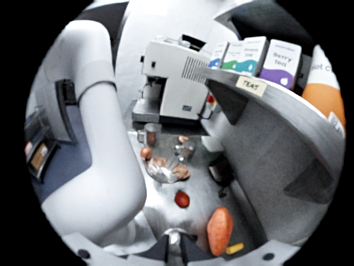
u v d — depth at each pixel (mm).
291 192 107
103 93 54
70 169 664
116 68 652
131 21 357
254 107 348
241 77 131
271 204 207
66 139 808
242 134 415
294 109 58
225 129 530
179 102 616
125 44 520
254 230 205
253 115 356
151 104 722
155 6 294
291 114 62
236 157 439
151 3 251
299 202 102
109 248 61
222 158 433
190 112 690
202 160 528
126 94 875
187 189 366
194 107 670
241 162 405
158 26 488
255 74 148
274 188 221
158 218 239
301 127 51
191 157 471
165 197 312
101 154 57
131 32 451
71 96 1490
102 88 52
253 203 287
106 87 56
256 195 288
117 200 56
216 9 374
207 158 542
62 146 773
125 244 92
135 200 69
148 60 392
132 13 285
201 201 333
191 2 305
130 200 65
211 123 662
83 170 800
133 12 280
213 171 402
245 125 399
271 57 99
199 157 541
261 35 138
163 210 269
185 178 408
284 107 70
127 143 76
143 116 609
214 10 387
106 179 57
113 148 62
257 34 146
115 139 63
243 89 131
